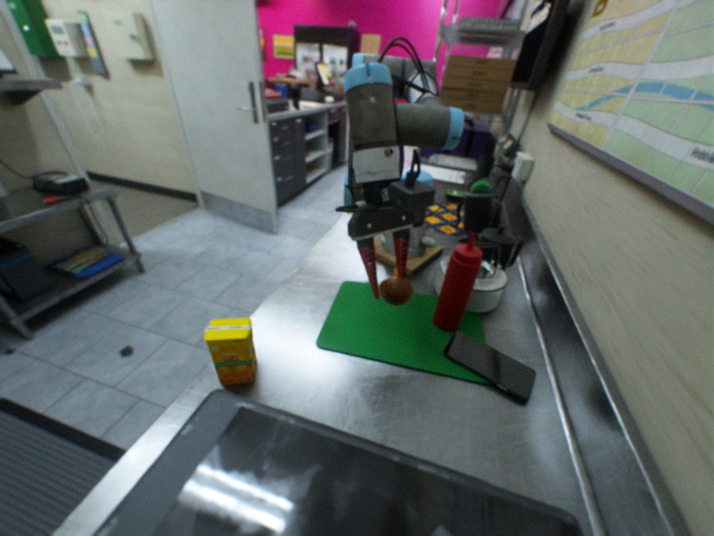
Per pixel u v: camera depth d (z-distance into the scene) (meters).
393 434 0.410
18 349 1.483
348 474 0.270
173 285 1.985
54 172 1.660
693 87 0.359
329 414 0.426
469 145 2.025
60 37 2.443
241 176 2.503
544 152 0.921
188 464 0.271
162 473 0.264
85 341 1.555
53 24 2.399
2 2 1.421
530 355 0.551
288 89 3.738
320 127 3.833
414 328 0.580
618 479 0.330
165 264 2.174
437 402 0.456
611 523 0.325
